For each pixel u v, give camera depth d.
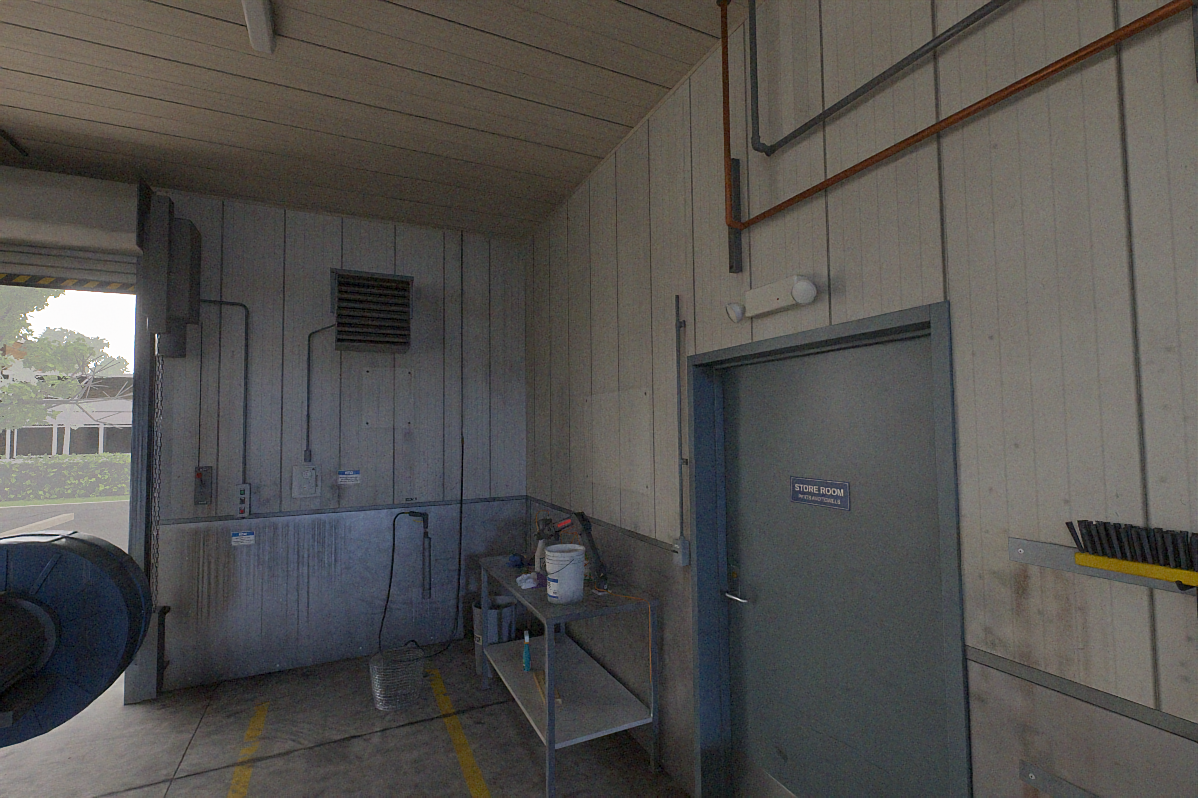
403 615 4.556
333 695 3.762
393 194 4.139
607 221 3.581
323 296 4.411
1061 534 1.317
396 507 4.571
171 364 3.957
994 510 1.452
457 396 4.839
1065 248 1.315
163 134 3.268
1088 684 1.267
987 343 1.472
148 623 1.970
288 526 4.226
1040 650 1.354
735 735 2.632
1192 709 1.112
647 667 3.065
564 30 2.455
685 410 2.753
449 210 4.455
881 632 1.932
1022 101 1.402
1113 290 1.233
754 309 2.198
